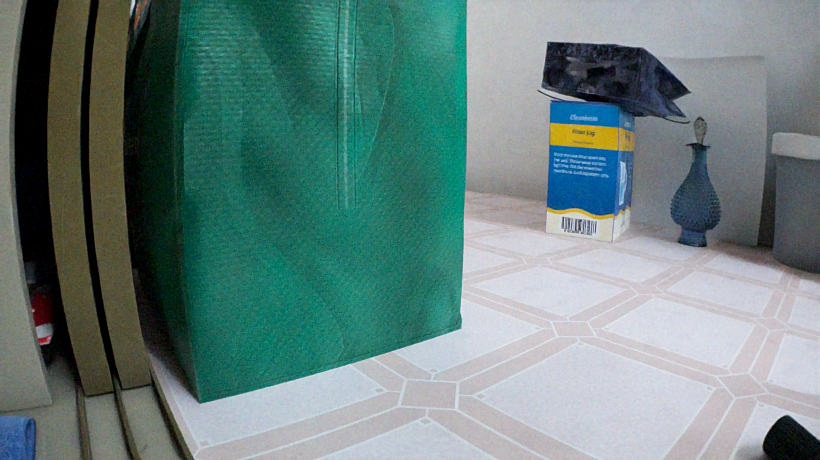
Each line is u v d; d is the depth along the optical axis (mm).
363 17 386
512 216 1304
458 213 495
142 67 414
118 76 194
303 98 364
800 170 733
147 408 211
